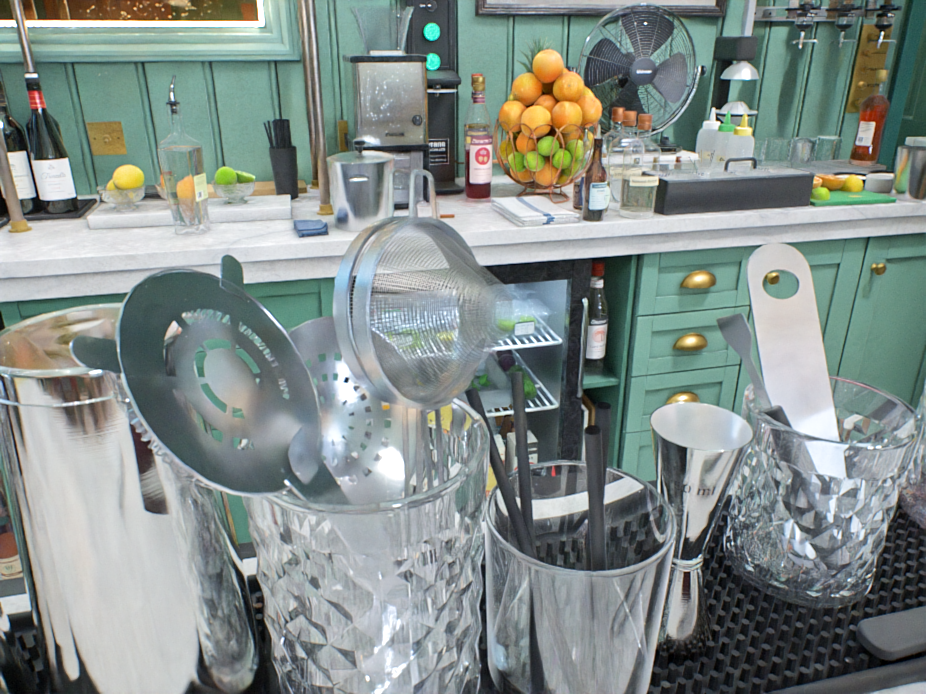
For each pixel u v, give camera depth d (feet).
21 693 0.962
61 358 0.800
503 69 7.020
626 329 6.045
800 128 8.062
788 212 5.816
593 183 5.353
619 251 5.622
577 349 5.957
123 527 0.838
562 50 7.095
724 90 7.203
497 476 1.052
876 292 6.487
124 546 0.845
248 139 6.698
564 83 5.683
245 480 0.780
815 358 1.315
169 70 6.323
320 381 1.030
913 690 1.124
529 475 1.081
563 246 5.488
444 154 6.738
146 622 0.887
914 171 6.056
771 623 1.221
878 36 7.840
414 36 6.277
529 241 5.361
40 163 5.452
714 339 6.281
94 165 6.467
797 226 5.936
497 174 7.413
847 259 6.265
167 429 0.724
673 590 1.130
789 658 1.137
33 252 4.730
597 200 5.400
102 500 0.818
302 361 0.969
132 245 4.886
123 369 0.712
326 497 0.876
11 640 0.964
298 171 6.923
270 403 0.874
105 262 4.687
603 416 0.845
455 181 7.104
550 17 6.937
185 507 0.887
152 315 0.780
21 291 4.667
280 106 6.693
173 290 0.826
